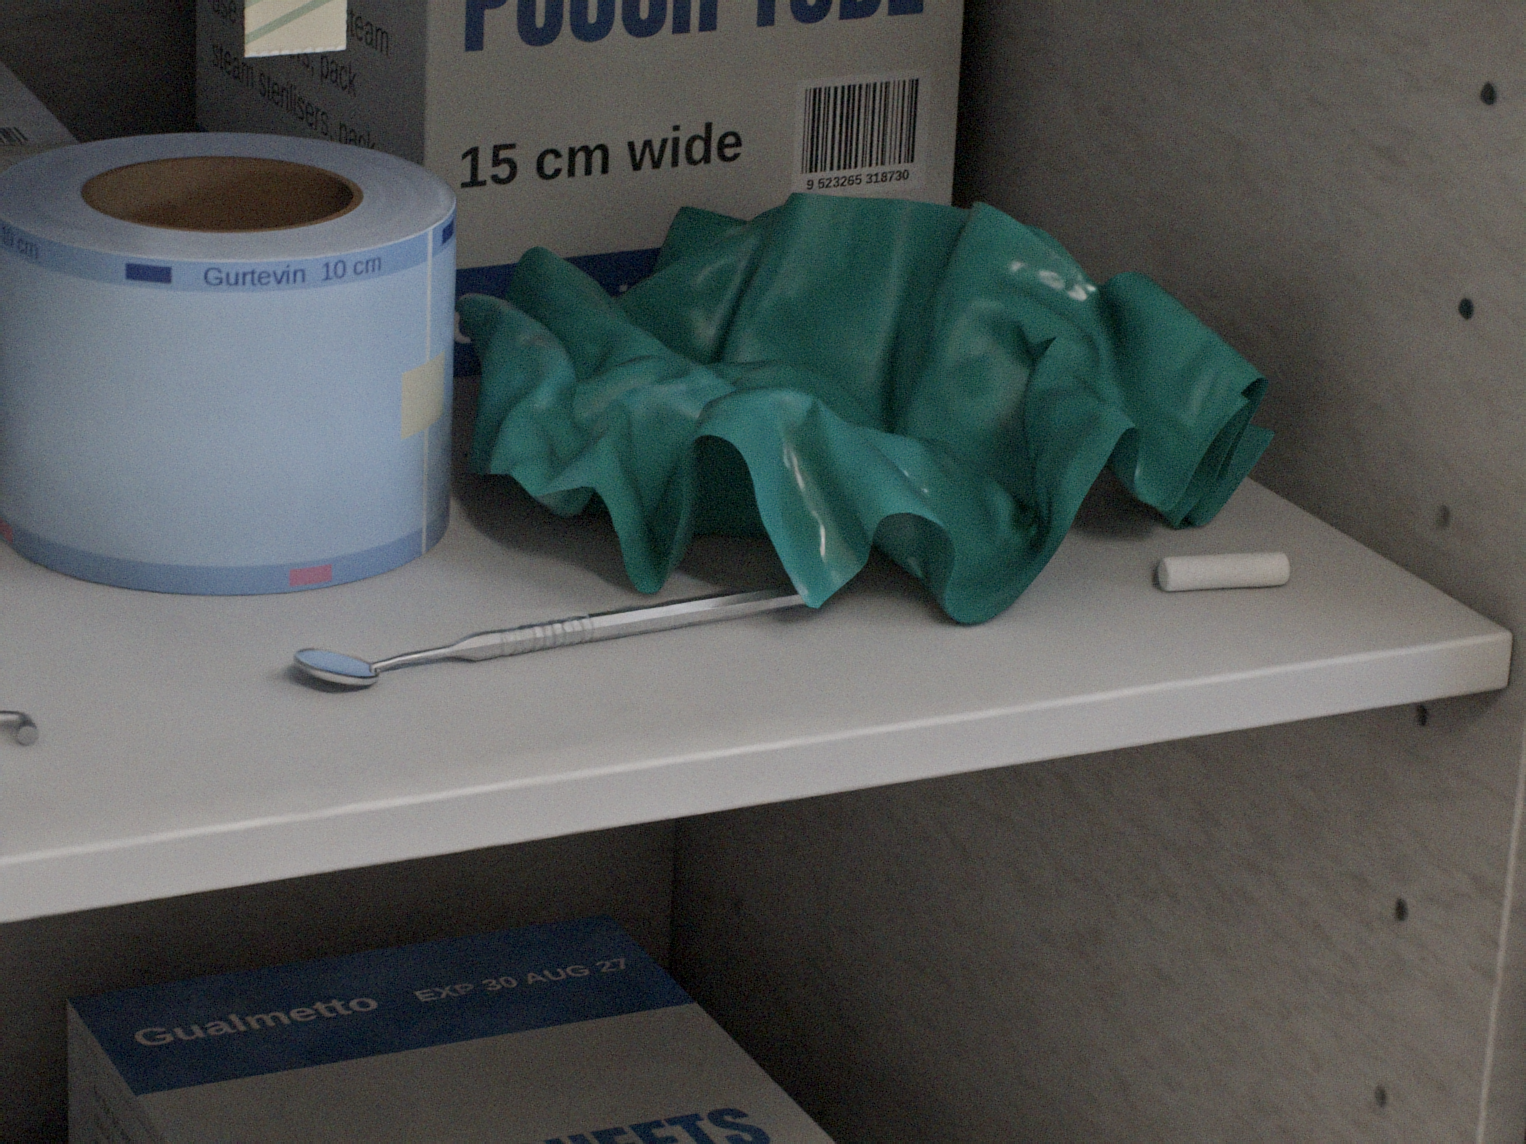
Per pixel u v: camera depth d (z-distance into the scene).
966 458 1.309
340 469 1.248
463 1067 1.590
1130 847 1.480
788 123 1.469
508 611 1.247
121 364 1.228
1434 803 1.312
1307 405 1.349
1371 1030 1.358
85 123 1.598
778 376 1.350
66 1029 1.723
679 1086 1.583
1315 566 1.309
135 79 1.601
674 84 1.443
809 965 1.718
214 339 1.222
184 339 1.222
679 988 1.658
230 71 1.550
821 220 1.377
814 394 1.356
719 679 1.206
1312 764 1.371
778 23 1.454
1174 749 1.446
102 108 1.599
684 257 1.413
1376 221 1.303
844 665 1.219
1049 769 1.524
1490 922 1.293
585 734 1.165
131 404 1.231
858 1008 1.683
